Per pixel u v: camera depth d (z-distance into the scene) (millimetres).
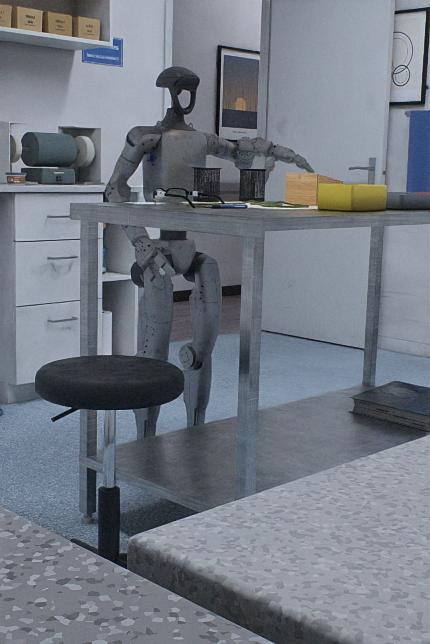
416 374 4674
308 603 208
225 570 224
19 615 199
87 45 4327
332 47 5214
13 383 3840
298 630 203
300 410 3135
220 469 2500
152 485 2382
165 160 2935
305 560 231
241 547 238
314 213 2278
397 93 5078
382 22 4974
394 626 199
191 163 2984
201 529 249
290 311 5616
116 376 1971
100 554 2103
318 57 5287
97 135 4237
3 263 3806
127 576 219
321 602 209
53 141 4045
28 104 4397
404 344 5209
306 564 229
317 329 5486
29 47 4359
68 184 4123
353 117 5163
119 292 4322
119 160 2938
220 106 6979
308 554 235
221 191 7097
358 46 5094
